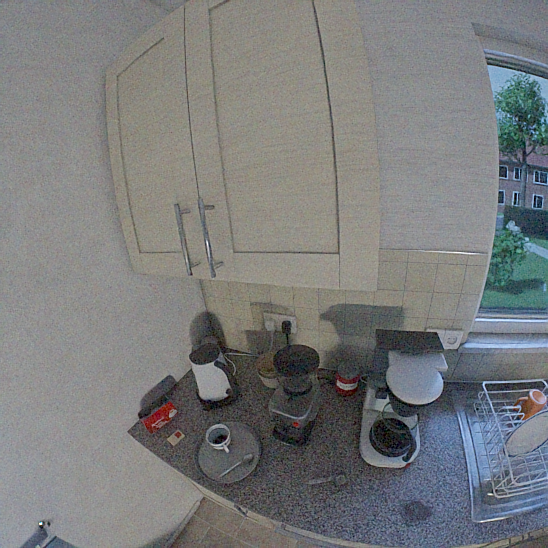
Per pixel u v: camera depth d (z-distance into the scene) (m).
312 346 0.875
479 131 0.400
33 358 0.362
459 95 0.385
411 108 0.462
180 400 0.768
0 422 0.229
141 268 0.634
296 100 0.314
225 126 0.378
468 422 0.488
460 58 0.332
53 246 0.427
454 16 0.268
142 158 0.491
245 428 0.639
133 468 0.591
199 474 0.484
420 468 0.412
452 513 0.256
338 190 0.339
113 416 0.568
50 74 0.290
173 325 0.861
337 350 0.833
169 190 0.489
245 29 0.284
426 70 0.396
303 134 0.333
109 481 0.481
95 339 0.547
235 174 0.408
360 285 0.380
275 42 0.280
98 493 0.423
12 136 0.264
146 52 0.370
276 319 0.882
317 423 0.641
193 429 0.642
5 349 0.293
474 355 0.603
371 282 0.370
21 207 0.332
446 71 0.371
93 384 0.522
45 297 0.409
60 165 0.411
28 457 0.264
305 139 0.335
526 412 0.369
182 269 0.552
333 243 0.382
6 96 0.206
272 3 0.244
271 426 0.649
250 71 0.318
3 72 0.165
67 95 0.364
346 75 0.262
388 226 0.613
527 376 0.511
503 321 0.582
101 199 0.549
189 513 0.804
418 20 0.328
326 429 0.614
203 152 0.409
